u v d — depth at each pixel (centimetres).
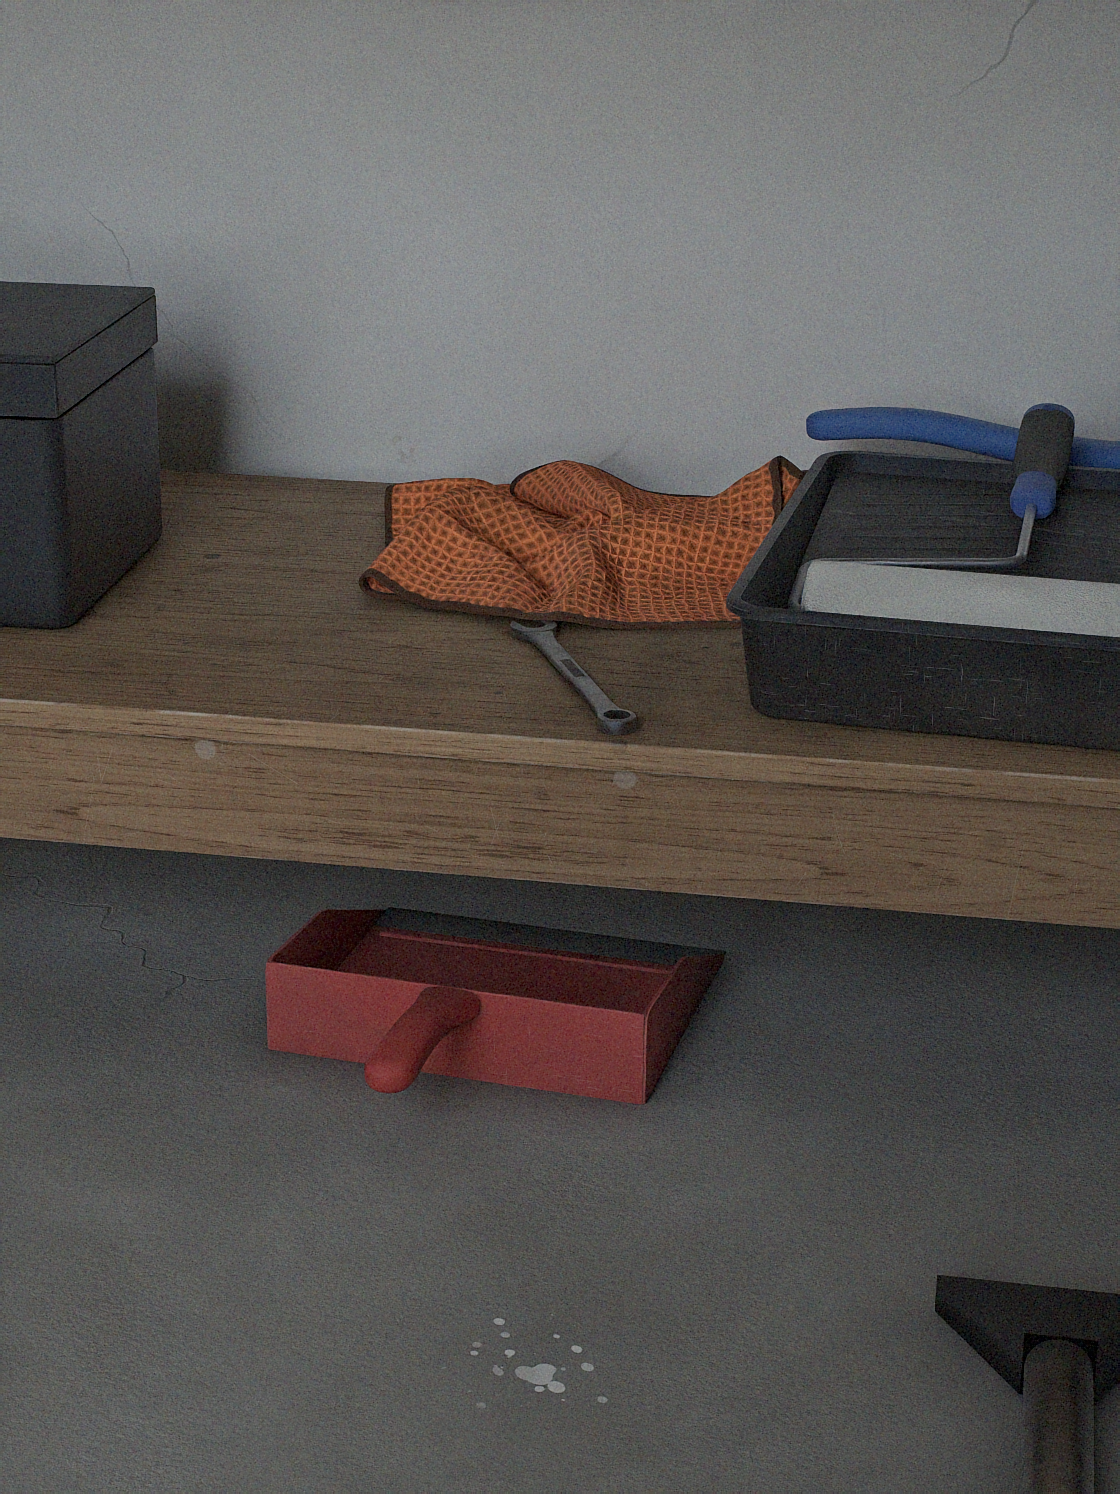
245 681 146.8
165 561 167.5
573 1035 152.7
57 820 146.8
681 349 183.8
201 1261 137.2
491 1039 154.4
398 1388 126.9
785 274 180.6
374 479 191.2
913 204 177.4
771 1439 123.4
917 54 174.0
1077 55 172.2
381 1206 142.4
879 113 175.8
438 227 183.8
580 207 181.5
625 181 180.4
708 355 183.6
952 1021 163.3
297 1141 148.9
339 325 187.6
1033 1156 148.0
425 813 142.6
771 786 138.5
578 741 138.7
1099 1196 144.0
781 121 177.1
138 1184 144.4
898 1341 131.0
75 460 153.2
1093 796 134.6
